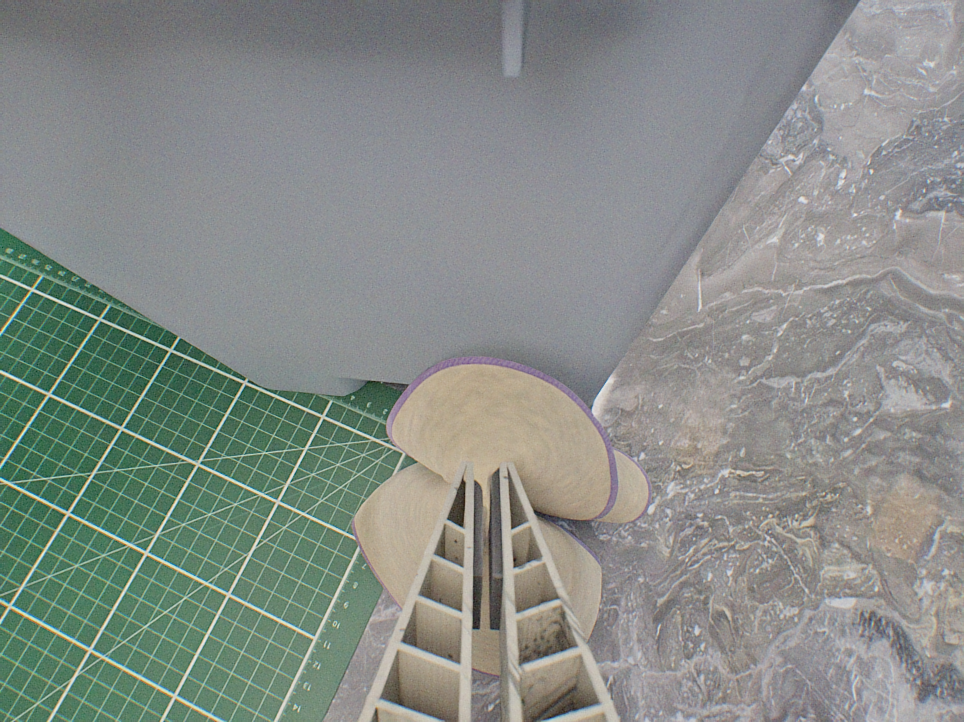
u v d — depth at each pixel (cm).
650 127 11.7
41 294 39.1
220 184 15.3
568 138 12.3
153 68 11.7
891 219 38.7
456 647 11.3
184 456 35.3
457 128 12.3
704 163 12.8
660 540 33.0
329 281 20.3
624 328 22.0
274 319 24.4
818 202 39.3
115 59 11.6
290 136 13.2
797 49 10.2
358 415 35.7
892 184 39.5
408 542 22.8
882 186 39.5
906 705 30.1
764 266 38.0
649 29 9.6
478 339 24.0
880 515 33.0
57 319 38.5
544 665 10.2
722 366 36.0
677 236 15.8
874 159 40.1
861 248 38.1
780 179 39.9
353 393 36.1
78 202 17.0
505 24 7.7
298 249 18.3
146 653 32.0
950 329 36.2
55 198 17.0
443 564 12.0
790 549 32.6
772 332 36.6
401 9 9.8
